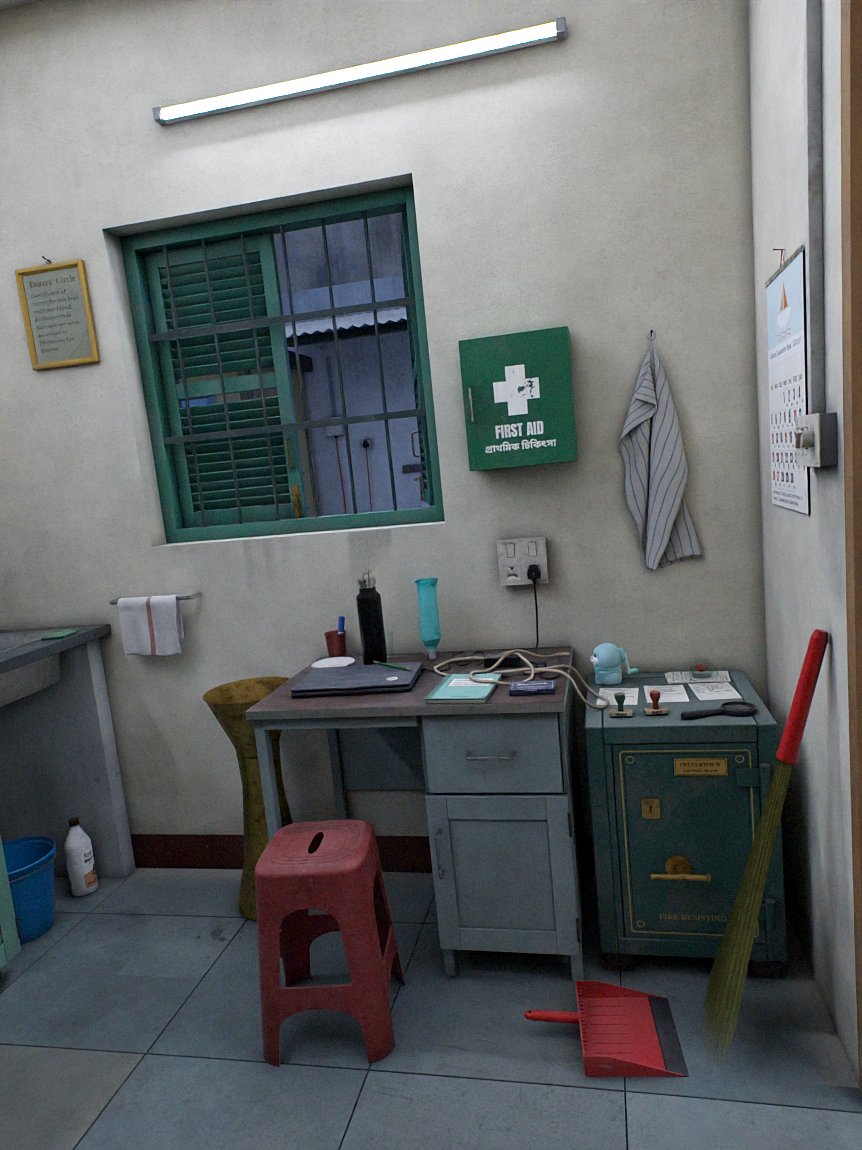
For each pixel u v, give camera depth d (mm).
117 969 2237
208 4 2273
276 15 2239
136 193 2411
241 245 2510
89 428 2577
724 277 2108
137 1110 1722
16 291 2549
